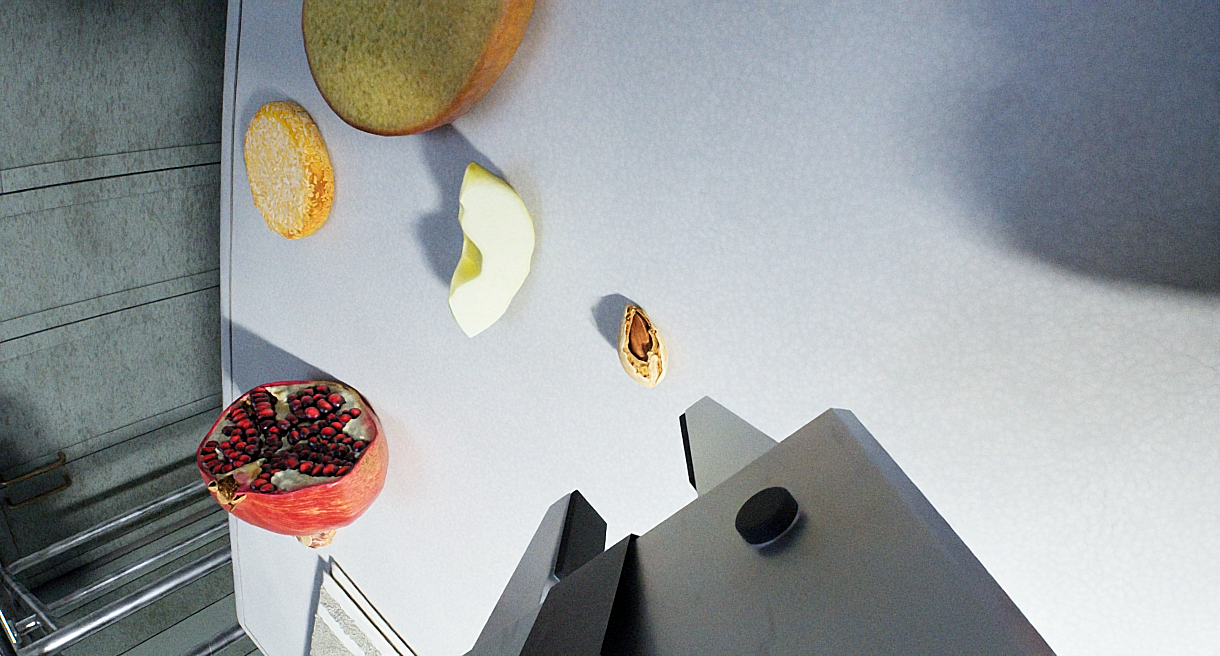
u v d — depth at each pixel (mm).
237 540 627
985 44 175
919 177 197
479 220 267
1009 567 217
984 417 208
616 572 71
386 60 272
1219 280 161
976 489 216
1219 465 173
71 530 1611
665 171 243
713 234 241
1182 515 182
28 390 1332
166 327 1542
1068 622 211
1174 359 172
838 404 235
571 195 270
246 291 456
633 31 232
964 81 181
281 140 348
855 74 197
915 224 202
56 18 1006
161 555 1482
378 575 472
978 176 187
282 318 435
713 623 56
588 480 319
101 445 1558
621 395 290
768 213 227
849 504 57
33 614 888
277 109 344
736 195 231
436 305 340
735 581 59
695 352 262
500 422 341
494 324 320
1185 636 190
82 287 1319
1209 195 156
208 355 1688
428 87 264
